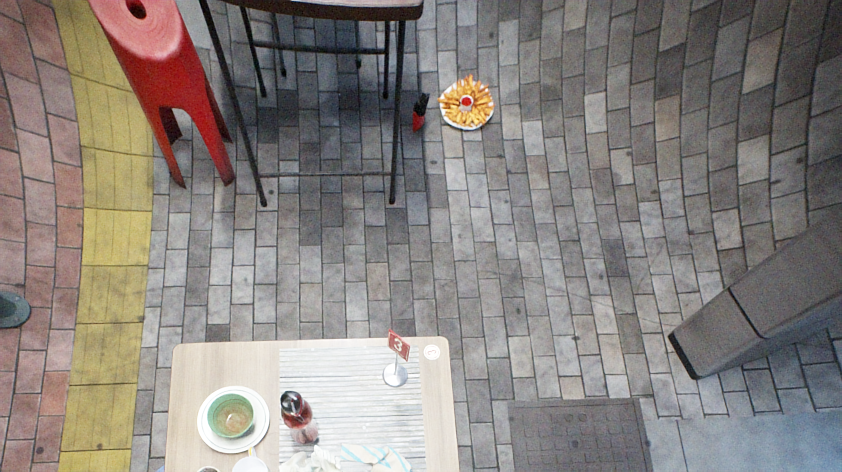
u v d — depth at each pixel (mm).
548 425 2000
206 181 2248
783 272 1635
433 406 1197
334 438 1167
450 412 1195
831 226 1537
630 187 2315
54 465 1888
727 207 2289
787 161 2331
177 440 1154
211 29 1607
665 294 2174
